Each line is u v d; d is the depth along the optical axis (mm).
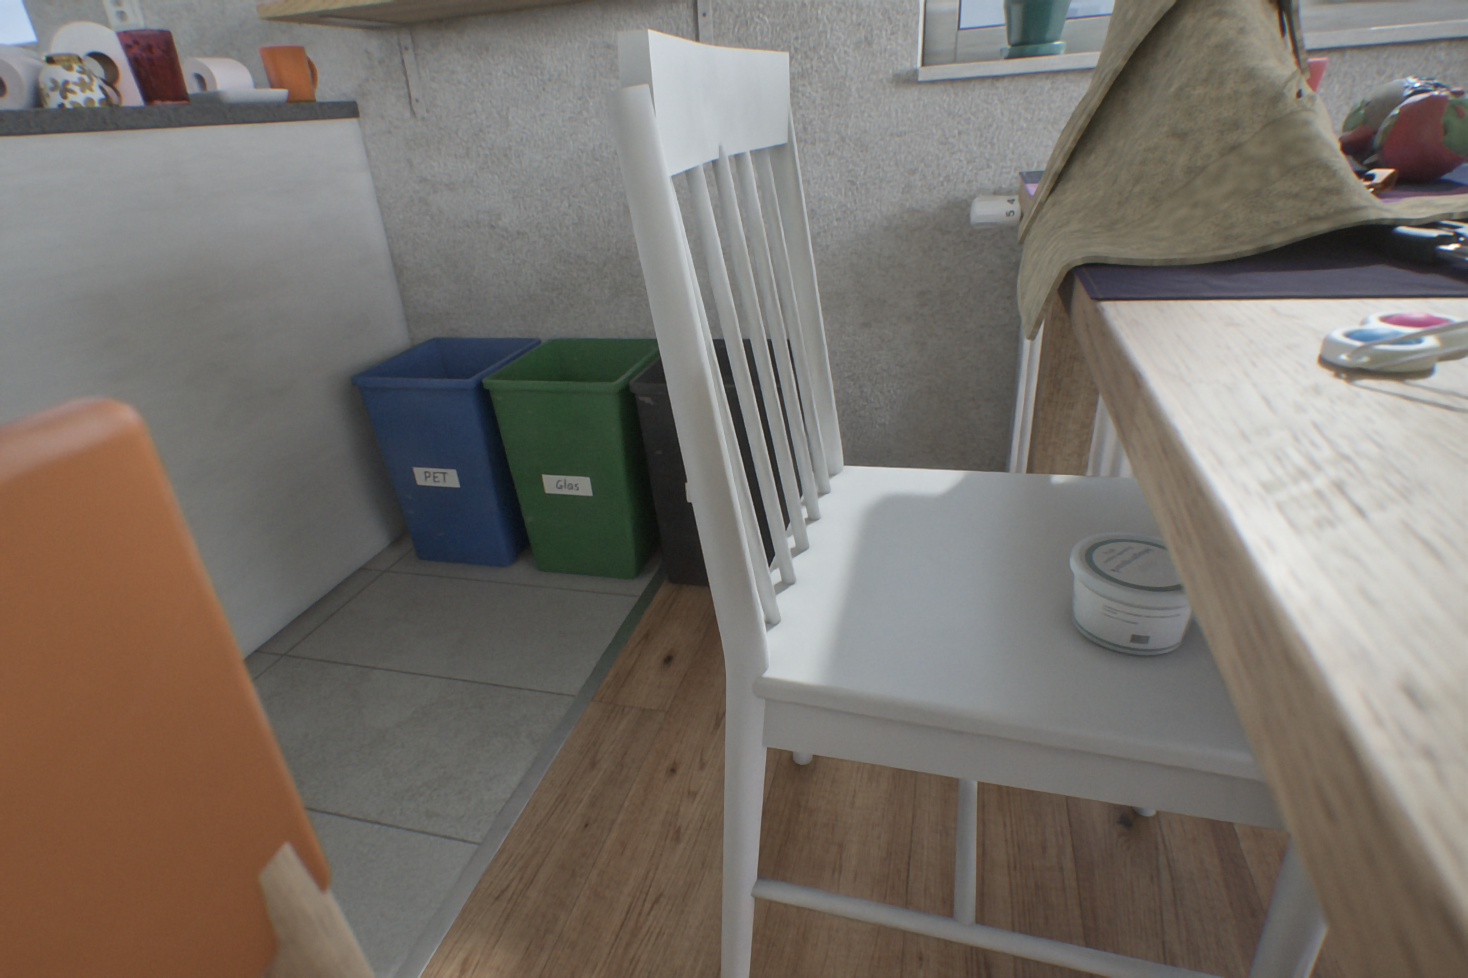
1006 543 748
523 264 1686
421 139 1624
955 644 618
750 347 1597
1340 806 130
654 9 1399
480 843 1049
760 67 687
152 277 1243
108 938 141
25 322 1077
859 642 628
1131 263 447
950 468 1630
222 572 1400
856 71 1357
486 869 1011
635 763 1157
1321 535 184
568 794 1113
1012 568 708
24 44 1858
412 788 1144
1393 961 113
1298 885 539
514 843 1044
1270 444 230
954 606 663
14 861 125
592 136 1527
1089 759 553
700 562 1542
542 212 1623
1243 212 449
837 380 1612
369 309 1709
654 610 1508
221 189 1349
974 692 567
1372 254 432
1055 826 1008
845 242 1487
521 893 976
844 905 700
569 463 1512
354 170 1641
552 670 1366
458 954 910
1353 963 123
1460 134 608
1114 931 879
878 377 1586
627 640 1429
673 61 490
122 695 141
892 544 761
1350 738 130
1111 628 587
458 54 1527
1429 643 148
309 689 1367
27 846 127
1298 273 406
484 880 996
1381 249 424
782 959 877
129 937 145
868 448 1659
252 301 1423
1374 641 150
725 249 1555
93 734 137
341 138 1601
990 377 1526
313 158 1535
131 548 142
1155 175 503
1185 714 533
